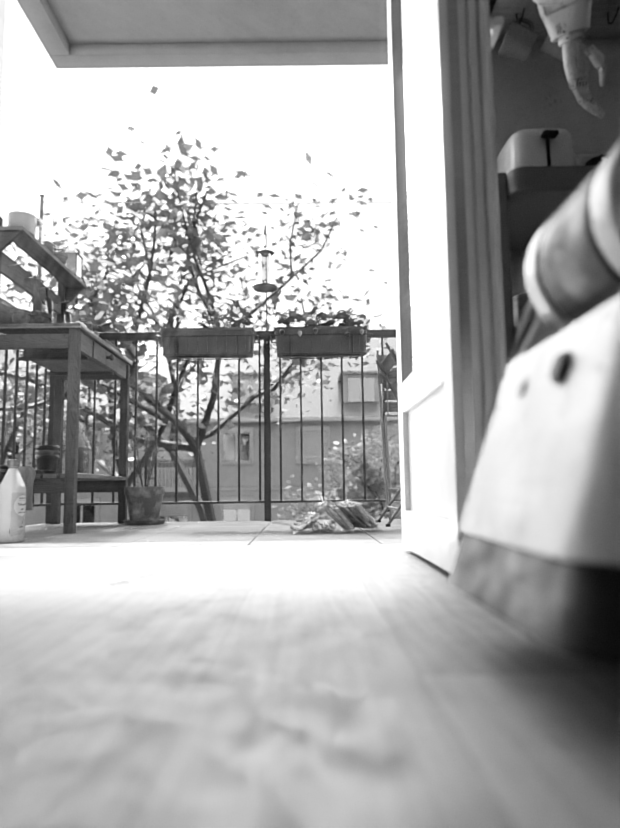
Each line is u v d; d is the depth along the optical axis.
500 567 0.560
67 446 2.607
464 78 1.196
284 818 0.328
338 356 3.453
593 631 0.395
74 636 0.746
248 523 3.188
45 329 2.676
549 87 1.912
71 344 2.654
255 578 1.215
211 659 0.638
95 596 1.029
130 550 1.760
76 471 2.618
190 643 0.706
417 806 0.339
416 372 1.480
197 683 0.559
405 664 0.612
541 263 0.650
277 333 3.356
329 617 0.839
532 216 1.590
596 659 0.388
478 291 1.151
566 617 0.415
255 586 1.115
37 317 2.827
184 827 0.321
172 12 3.441
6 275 2.818
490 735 0.435
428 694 0.522
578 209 0.566
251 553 1.691
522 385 0.632
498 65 1.920
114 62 3.730
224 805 0.343
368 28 3.578
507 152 1.576
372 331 3.516
